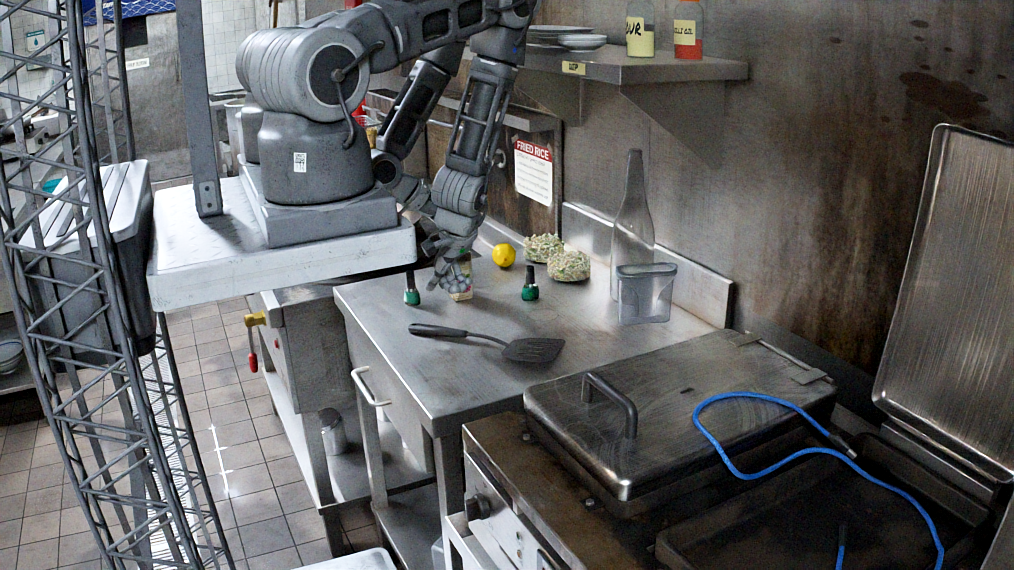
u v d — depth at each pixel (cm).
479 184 113.3
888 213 95.6
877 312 101.0
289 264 82.2
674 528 76.2
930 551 71.7
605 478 82.4
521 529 89.0
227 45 600.2
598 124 160.0
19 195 270.2
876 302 100.8
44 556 178.4
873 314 101.8
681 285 142.3
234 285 80.1
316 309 161.0
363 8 85.3
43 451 229.0
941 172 79.0
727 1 115.1
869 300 102.1
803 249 113.2
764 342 109.4
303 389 166.2
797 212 112.7
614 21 145.6
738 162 122.9
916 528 75.8
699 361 104.5
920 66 84.1
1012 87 72.0
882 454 87.7
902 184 92.1
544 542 84.9
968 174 75.4
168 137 609.7
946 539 73.1
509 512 91.6
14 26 497.3
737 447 87.0
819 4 97.4
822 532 77.6
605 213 165.3
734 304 131.7
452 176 113.6
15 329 276.2
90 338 74.6
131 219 75.7
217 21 587.6
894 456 85.7
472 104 110.9
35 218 66.4
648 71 105.6
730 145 123.7
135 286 75.7
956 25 77.0
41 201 291.9
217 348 307.5
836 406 101.3
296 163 81.0
